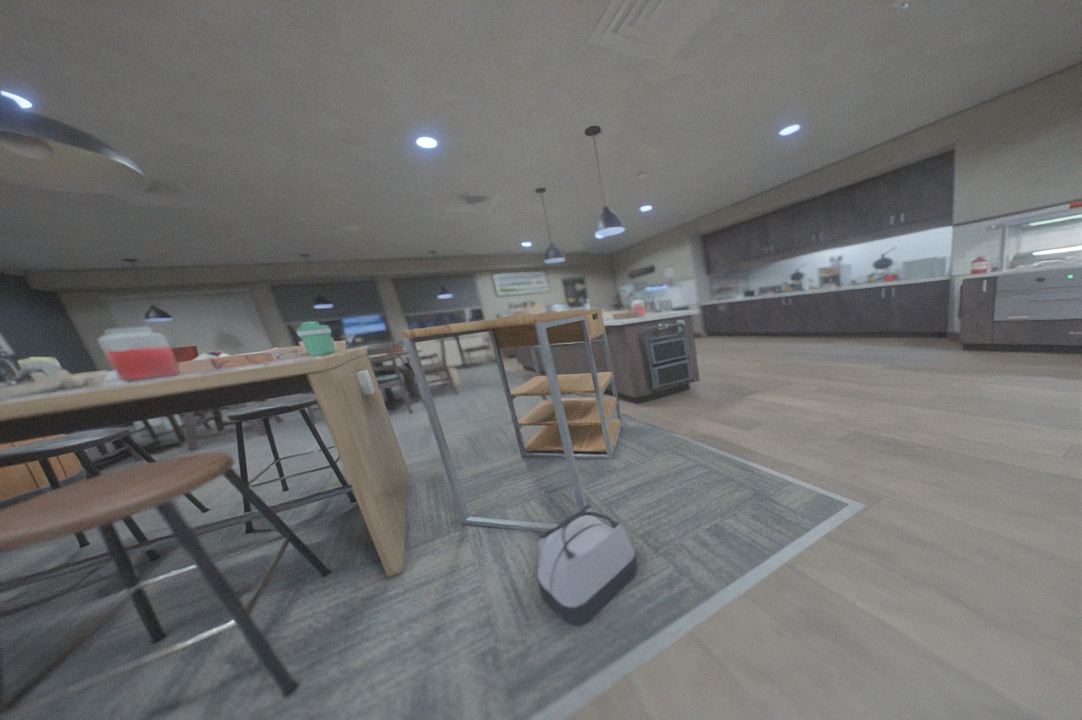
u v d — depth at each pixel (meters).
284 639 0.808
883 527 0.930
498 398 3.122
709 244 5.615
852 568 0.810
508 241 5.356
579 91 1.950
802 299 4.365
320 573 1.006
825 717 0.539
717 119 2.446
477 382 4.152
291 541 0.939
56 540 1.442
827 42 1.801
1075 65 2.302
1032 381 1.886
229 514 1.484
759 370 2.952
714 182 3.786
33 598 1.076
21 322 3.739
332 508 1.423
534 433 2.045
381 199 3.125
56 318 4.122
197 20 1.272
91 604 1.015
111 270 4.203
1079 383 1.774
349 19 1.342
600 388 1.530
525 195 3.471
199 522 1.445
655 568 0.885
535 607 0.811
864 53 1.926
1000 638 0.620
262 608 0.915
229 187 2.556
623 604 0.789
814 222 4.169
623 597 0.808
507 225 4.465
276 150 2.159
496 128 2.216
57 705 0.715
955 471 1.144
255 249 4.157
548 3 1.379
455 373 4.186
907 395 1.909
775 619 0.708
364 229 3.912
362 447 0.952
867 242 3.782
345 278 5.551
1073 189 2.436
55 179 0.968
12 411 0.627
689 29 1.588
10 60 1.338
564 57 1.679
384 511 0.974
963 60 2.106
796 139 2.941
